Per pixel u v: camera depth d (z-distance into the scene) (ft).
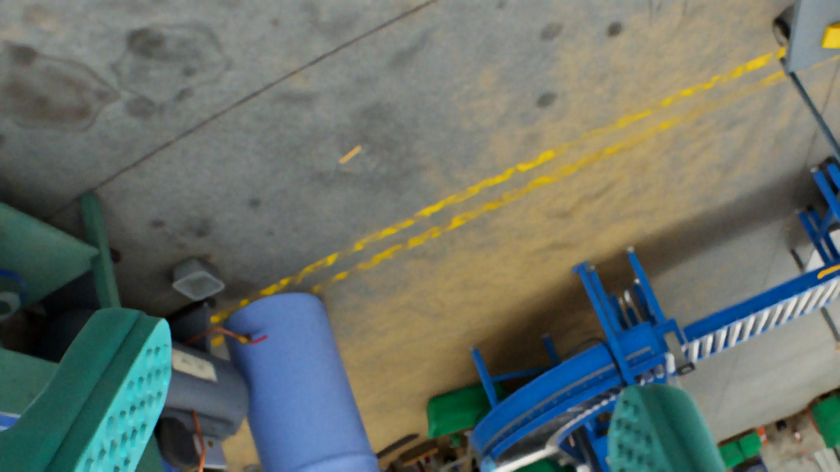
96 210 6.460
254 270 9.057
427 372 15.517
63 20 4.711
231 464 16.268
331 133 7.195
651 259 14.191
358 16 5.880
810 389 51.914
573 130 8.851
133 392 0.316
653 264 14.515
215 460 8.389
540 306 14.341
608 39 7.402
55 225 6.696
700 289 17.402
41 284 6.324
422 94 7.173
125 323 0.340
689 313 19.100
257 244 8.539
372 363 13.773
